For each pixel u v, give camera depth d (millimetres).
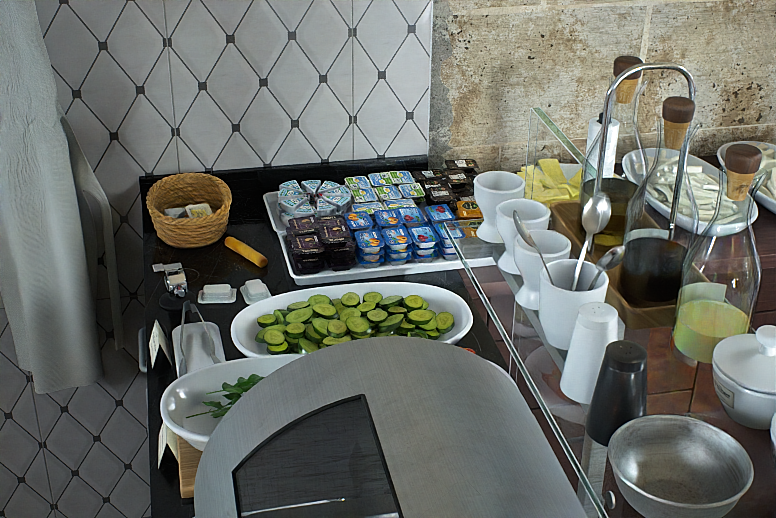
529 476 873
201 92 2073
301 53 2076
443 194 2077
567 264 904
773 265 2012
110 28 1978
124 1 1960
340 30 2070
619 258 820
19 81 1896
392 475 834
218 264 1945
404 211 2019
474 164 2201
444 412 908
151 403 1585
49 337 2108
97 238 2175
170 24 1997
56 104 1893
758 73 2323
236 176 2153
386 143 2206
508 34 2162
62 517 2496
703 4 2219
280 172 2168
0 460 2385
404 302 1744
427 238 1927
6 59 1885
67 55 1986
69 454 2415
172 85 2054
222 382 1228
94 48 1990
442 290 1791
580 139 2314
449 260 1957
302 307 1742
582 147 2320
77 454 2420
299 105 2127
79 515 2504
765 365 786
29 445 2382
